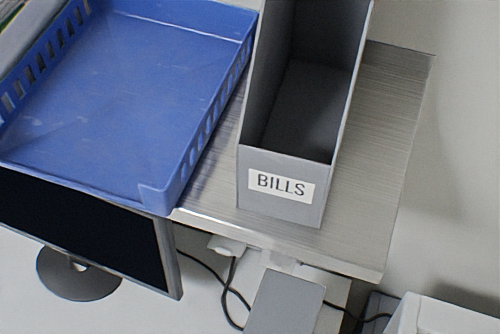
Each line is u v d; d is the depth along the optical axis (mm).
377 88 747
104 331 1150
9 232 1281
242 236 630
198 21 785
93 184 644
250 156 552
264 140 686
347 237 614
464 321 949
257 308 869
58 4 741
